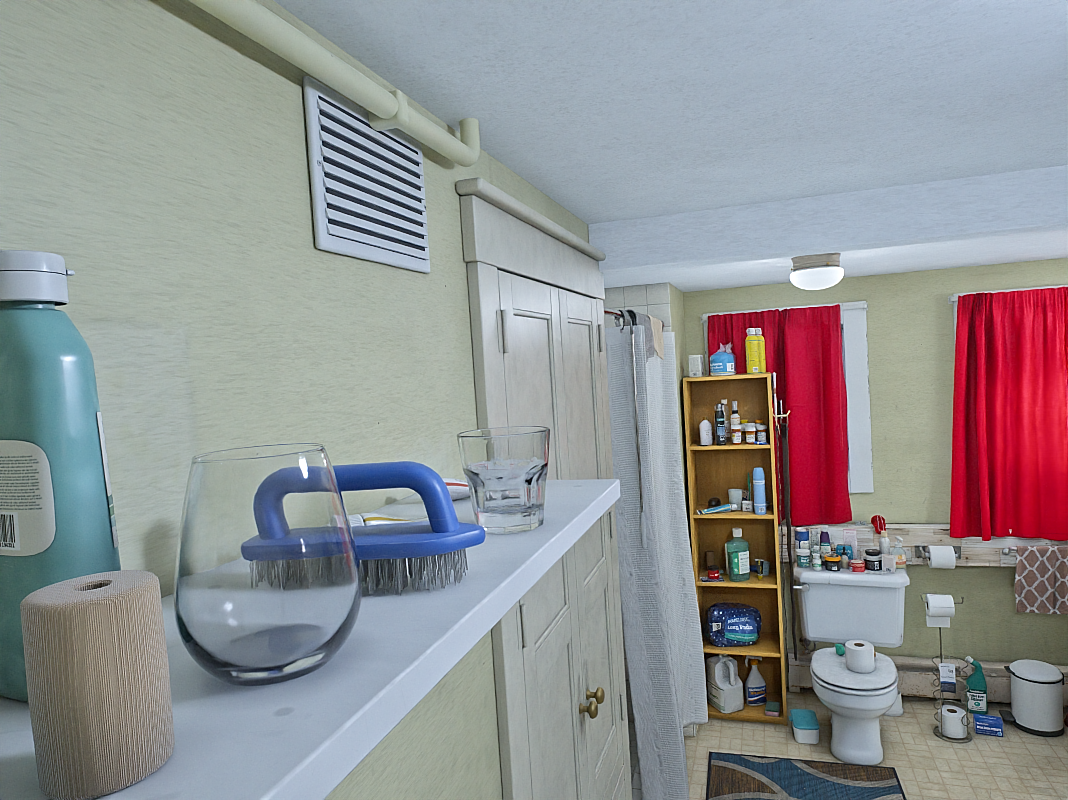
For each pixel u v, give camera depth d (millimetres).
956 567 3608
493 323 1084
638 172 1329
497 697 1073
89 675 253
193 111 548
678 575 3347
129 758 260
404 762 808
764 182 1472
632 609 2454
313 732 294
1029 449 3369
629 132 1090
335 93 722
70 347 344
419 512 739
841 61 869
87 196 458
